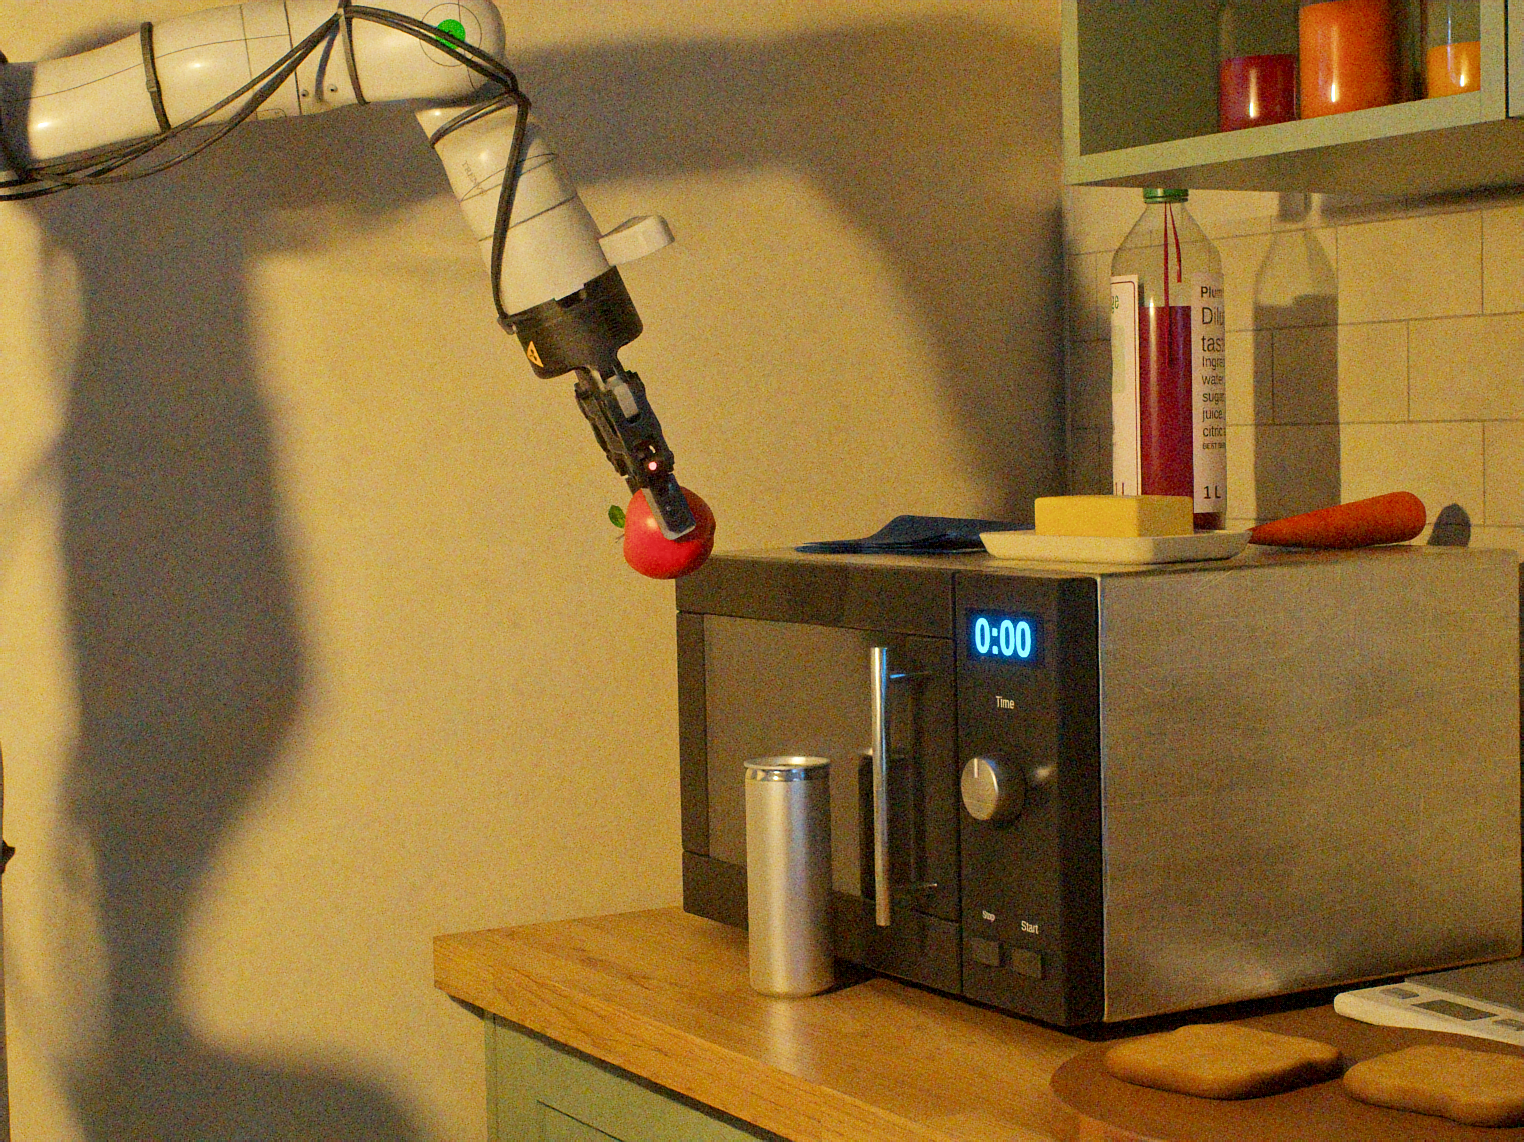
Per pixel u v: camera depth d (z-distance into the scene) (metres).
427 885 2.073
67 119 1.620
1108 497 1.768
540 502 2.110
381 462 2.042
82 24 1.917
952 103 2.290
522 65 2.089
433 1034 2.080
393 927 2.060
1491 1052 1.456
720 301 2.184
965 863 1.715
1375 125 1.537
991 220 2.314
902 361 2.274
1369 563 1.739
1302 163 1.678
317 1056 2.033
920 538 2.027
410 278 2.049
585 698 2.135
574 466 2.123
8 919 1.912
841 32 2.233
